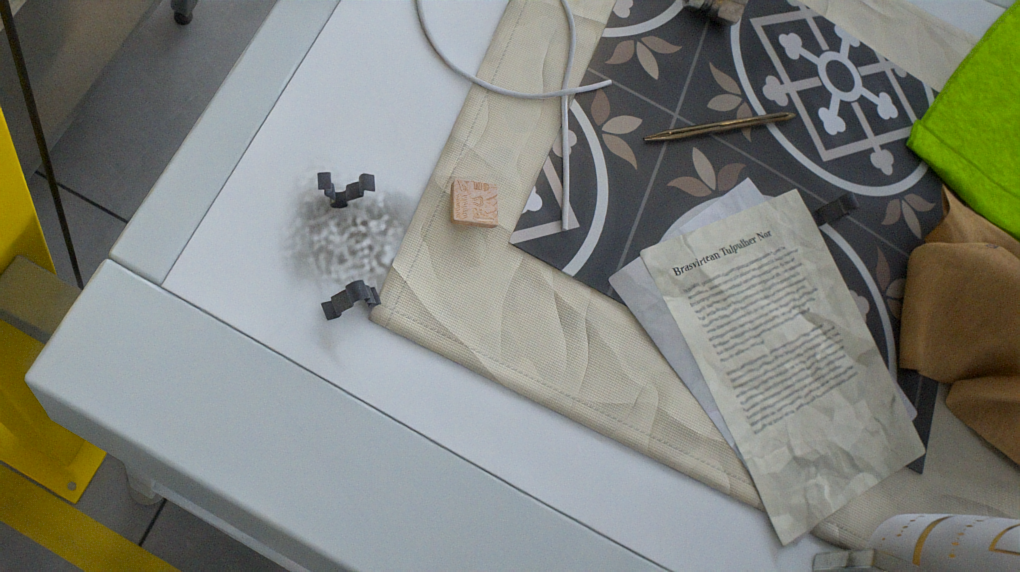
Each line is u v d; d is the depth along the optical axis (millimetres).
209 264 535
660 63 630
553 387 527
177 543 1311
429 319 535
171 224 541
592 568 491
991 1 718
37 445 1219
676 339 547
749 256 576
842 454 530
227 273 534
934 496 529
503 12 636
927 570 455
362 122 586
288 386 511
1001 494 534
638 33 639
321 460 497
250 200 554
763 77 639
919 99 656
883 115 643
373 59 607
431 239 556
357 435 505
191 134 568
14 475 1320
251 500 484
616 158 594
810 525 510
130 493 1322
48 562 1279
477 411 519
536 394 525
